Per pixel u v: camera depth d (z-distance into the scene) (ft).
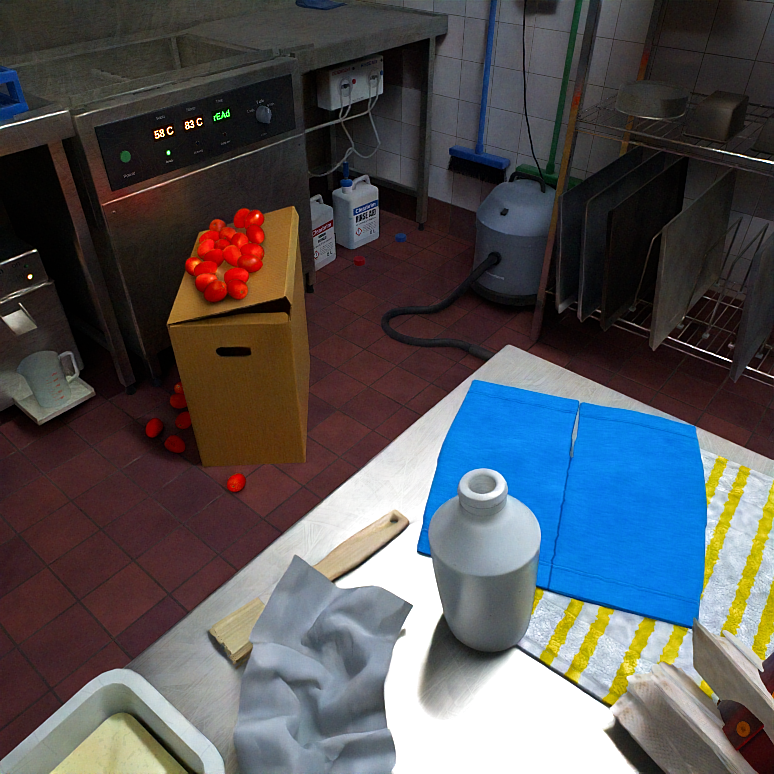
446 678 1.644
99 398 7.025
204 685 1.630
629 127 7.401
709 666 1.489
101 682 1.405
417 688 1.625
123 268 6.087
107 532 5.635
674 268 6.424
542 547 1.916
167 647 1.708
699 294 7.280
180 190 6.214
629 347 7.755
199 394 5.661
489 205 7.809
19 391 6.572
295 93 6.819
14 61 6.444
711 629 1.734
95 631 4.917
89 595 5.156
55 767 1.366
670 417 2.408
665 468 2.169
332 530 2.005
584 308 6.968
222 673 1.654
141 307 6.423
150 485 6.056
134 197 5.873
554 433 2.317
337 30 7.718
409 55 8.976
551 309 8.403
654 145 7.445
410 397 7.039
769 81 6.439
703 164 7.205
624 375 7.338
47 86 6.812
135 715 1.466
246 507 5.852
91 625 4.955
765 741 1.332
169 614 5.027
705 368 7.438
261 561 1.917
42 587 5.212
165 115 5.761
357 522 2.029
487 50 7.978
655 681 1.443
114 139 5.494
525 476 2.159
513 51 7.987
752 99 6.606
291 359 5.478
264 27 7.851
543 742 1.526
